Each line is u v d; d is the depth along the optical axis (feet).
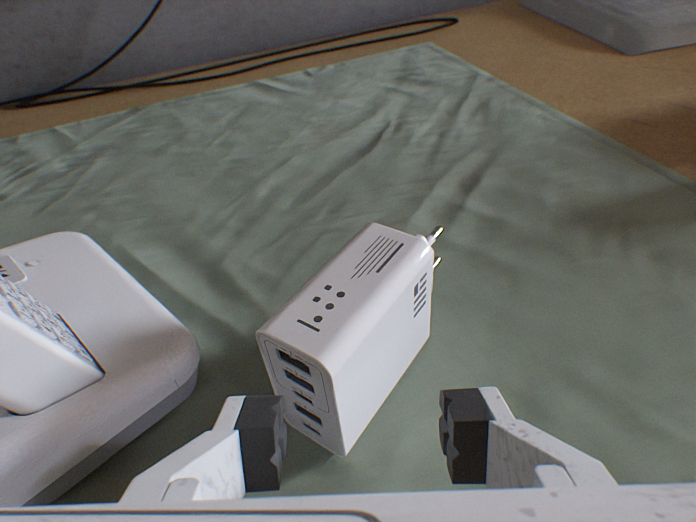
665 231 0.864
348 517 0.241
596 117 1.209
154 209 1.059
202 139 1.299
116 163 1.237
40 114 1.534
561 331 0.717
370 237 0.604
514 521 0.235
